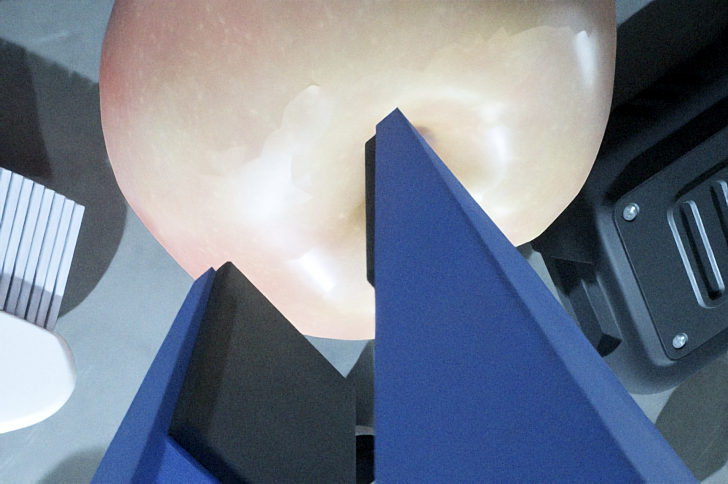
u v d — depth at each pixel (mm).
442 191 68
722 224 241
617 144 232
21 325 187
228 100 137
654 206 234
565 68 138
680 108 233
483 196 148
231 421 83
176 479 75
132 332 218
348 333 164
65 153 194
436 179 71
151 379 88
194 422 78
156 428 78
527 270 84
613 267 239
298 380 100
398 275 62
